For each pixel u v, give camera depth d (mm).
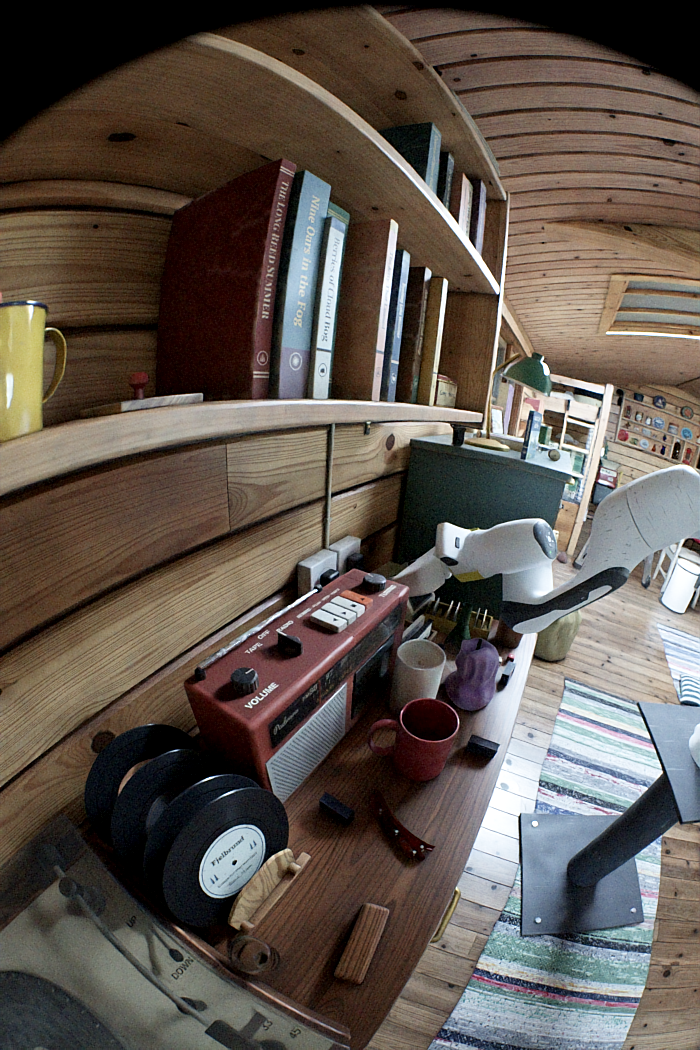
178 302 225
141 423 133
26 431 116
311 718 424
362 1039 180
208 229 178
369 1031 190
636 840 688
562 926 745
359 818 436
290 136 116
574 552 3565
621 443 4297
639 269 785
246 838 303
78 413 234
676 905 713
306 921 304
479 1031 473
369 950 263
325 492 660
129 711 393
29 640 255
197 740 531
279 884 336
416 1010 551
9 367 87
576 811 1140
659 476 393
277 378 244
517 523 578
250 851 307
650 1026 322
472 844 410
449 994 594
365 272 288
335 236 208
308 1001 216
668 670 1934
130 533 339
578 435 4557
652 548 436
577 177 363
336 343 341
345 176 192
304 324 240
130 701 393
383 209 265
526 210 568
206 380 249
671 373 2768
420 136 209
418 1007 559
